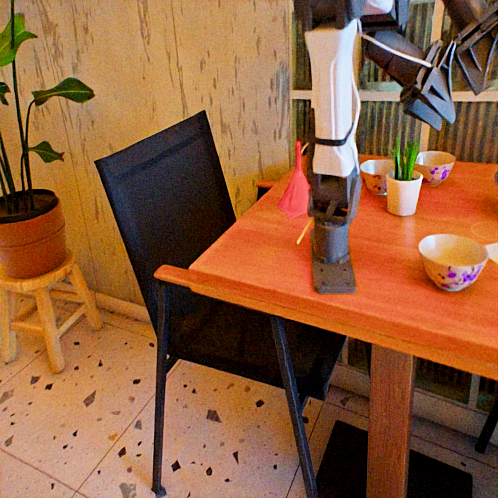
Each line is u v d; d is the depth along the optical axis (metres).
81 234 2.080
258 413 1.580
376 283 0.756
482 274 0.758
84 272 2.167
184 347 1.180
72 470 1.461
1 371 1.876
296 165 1.010
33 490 1.419
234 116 1.482
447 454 1.414
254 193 1.547
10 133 2.068
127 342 1.956
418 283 0.748
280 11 1.297
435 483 1.316
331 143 0.725
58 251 1.795
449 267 0.686
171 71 1.543
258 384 1.692
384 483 1.180
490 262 0.787
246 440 1.493
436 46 0.871
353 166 0.759
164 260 1.227
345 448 1.420
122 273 2.036
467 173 1.124
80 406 1.677
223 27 1.397
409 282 0.752
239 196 1.581
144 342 1.947
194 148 1.383
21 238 1.674
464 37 0.941
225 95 1.472
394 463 1.143
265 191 1.470
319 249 0.798
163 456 1.469
